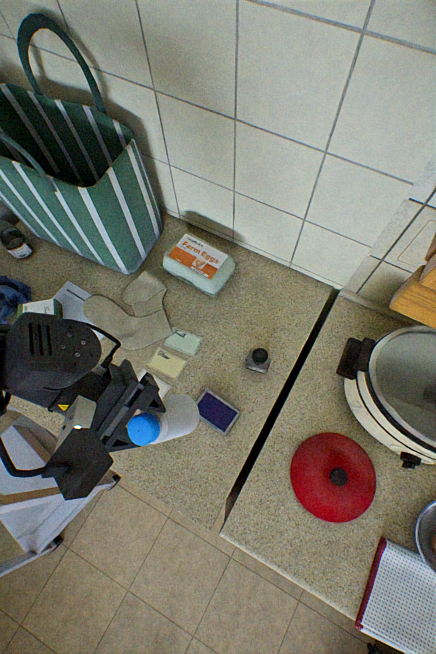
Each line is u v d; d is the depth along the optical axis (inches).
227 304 31.29
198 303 31.39
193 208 31.94
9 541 56.56
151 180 31.43
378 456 26.41
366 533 24.61
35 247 34.00
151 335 30.22
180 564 54.83
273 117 20.01
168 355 29.64
